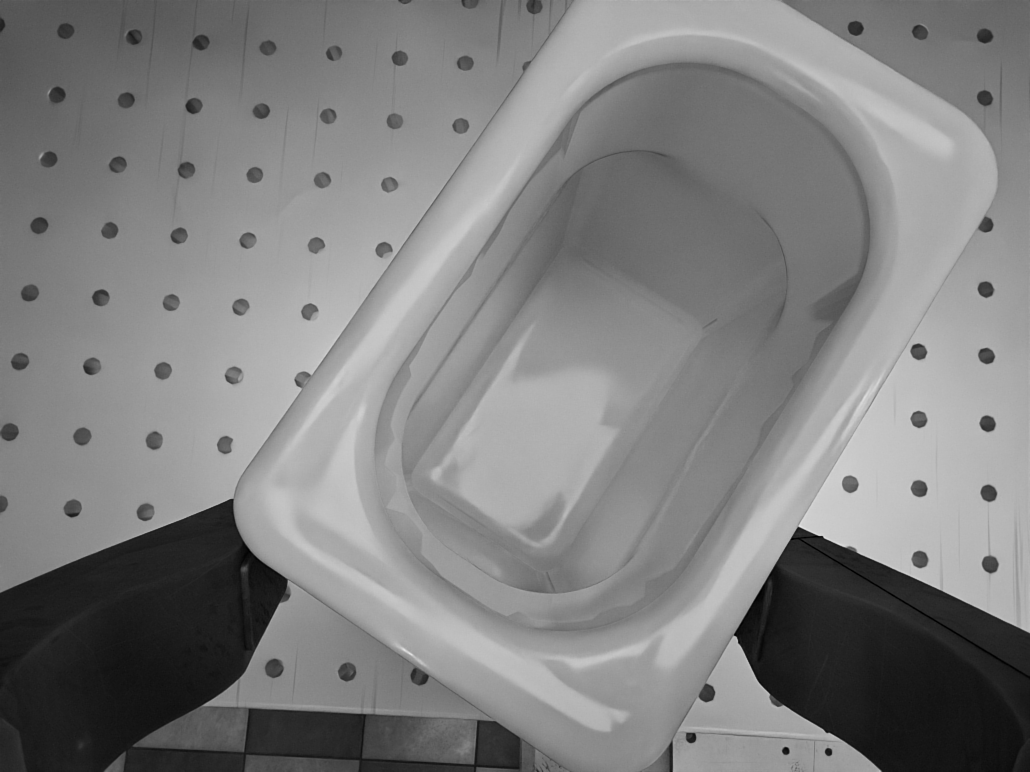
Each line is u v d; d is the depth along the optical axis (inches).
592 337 9.54
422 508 7.75
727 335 7.76
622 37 4.24
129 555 3.76
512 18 10.29
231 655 3.96
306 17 10.21
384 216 9.91
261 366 9.63
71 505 9.52
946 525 9.61
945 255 4.10
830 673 3.85
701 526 4.32
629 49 4.25
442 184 9.98
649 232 7.79
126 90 10.02
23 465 9.41
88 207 9.82
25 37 10.07
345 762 39.33
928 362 9.86
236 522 3.89
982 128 10.27
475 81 10.17
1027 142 10.26
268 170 9.94
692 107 4.97
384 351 3.97
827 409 3.98
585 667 3.82
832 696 3.87
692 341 9.46
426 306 4.06
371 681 9.20
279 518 3.83
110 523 9.35
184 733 39.30
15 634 3.01
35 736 2.96
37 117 9.95
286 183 9.93
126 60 10.07
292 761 39.27
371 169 9.98
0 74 10.00
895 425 9.75
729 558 3.88
